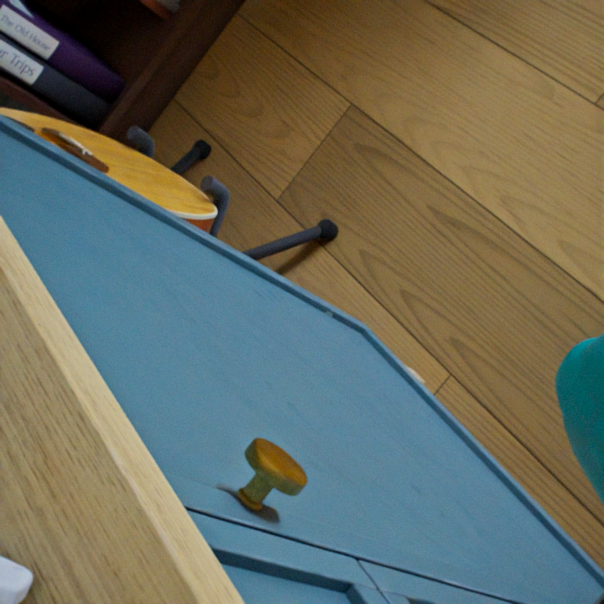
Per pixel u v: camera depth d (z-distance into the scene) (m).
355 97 1.552
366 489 0.689
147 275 0.767
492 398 1.244
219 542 0.444
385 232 1.430
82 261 0.684
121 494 0.395
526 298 1.261
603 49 1.311
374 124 1.510
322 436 0.724
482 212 1.342
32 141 0.851
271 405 0.703
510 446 1.208
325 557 0.513
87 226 0.768
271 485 0.489
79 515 0.405
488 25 1.440
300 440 0.681
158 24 1.773
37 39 1.644
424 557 0.623
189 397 0.602
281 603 0.455
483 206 1.344
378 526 0.640
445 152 1.412
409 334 1.349
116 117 1.776
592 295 1.208
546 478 1.168
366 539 0.578
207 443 0.559
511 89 1.379
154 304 0.715
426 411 1.069
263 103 1.675
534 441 1.192
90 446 0.415
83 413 0.424
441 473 0.878
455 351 1.297
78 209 0.792
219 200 1.423
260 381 0.735
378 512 0.664
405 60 1.515
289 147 1.604
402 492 0.744
